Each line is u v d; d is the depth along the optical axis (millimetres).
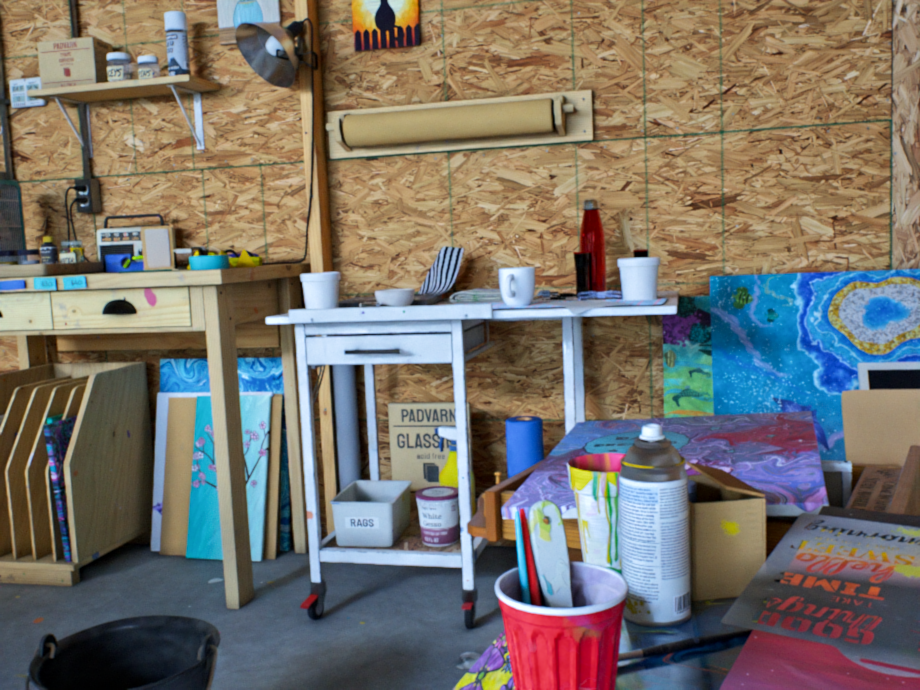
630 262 2166
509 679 1216
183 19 2771
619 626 651
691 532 916
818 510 1094
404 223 2791
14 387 2900
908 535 931
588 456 1064
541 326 2726
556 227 2682
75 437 2664
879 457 2256
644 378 2670
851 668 707
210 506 2862
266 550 2827
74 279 2398
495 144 2678
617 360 2683
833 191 2492
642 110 2587
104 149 3006
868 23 2425
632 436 1533
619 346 2677
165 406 2984
